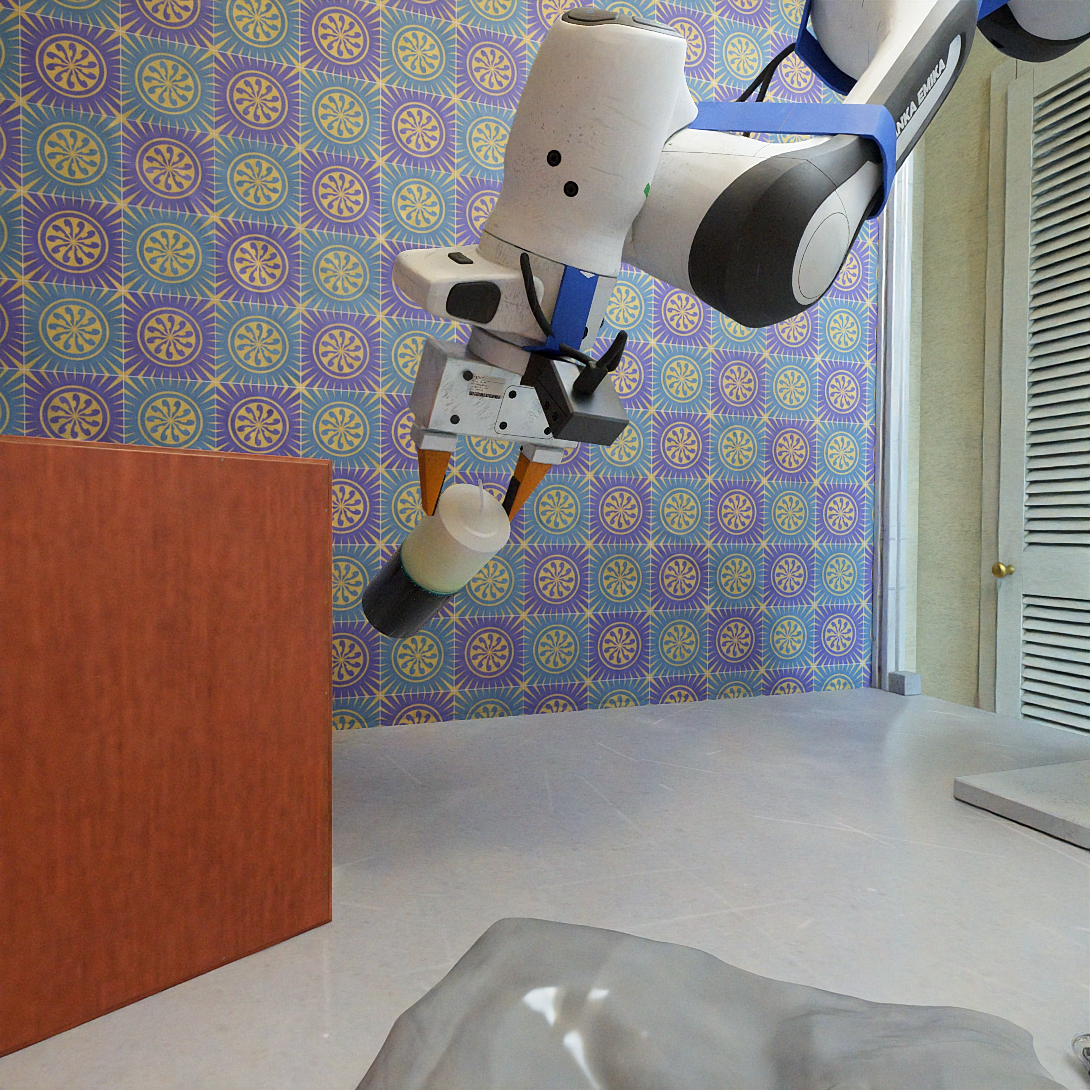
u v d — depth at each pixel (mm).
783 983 367
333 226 821
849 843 542
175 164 769
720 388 987
